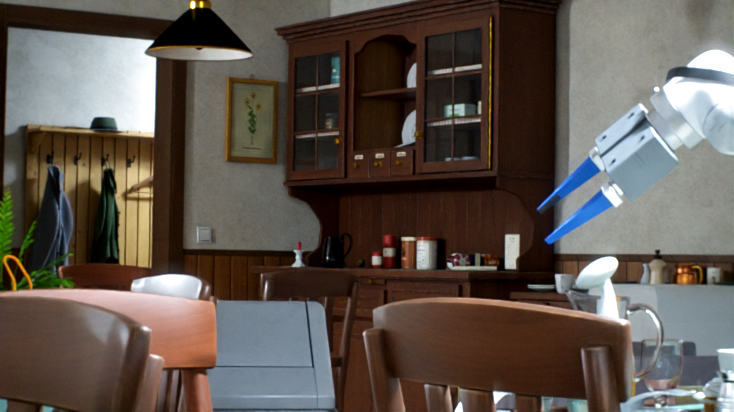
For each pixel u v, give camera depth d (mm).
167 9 7946
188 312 1836
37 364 1347
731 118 1826
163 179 7972
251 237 8217
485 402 1602
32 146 11449
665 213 6539
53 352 1331
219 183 8110
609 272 2039
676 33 6515
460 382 1630
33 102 11522
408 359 1712
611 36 6820
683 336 4713
